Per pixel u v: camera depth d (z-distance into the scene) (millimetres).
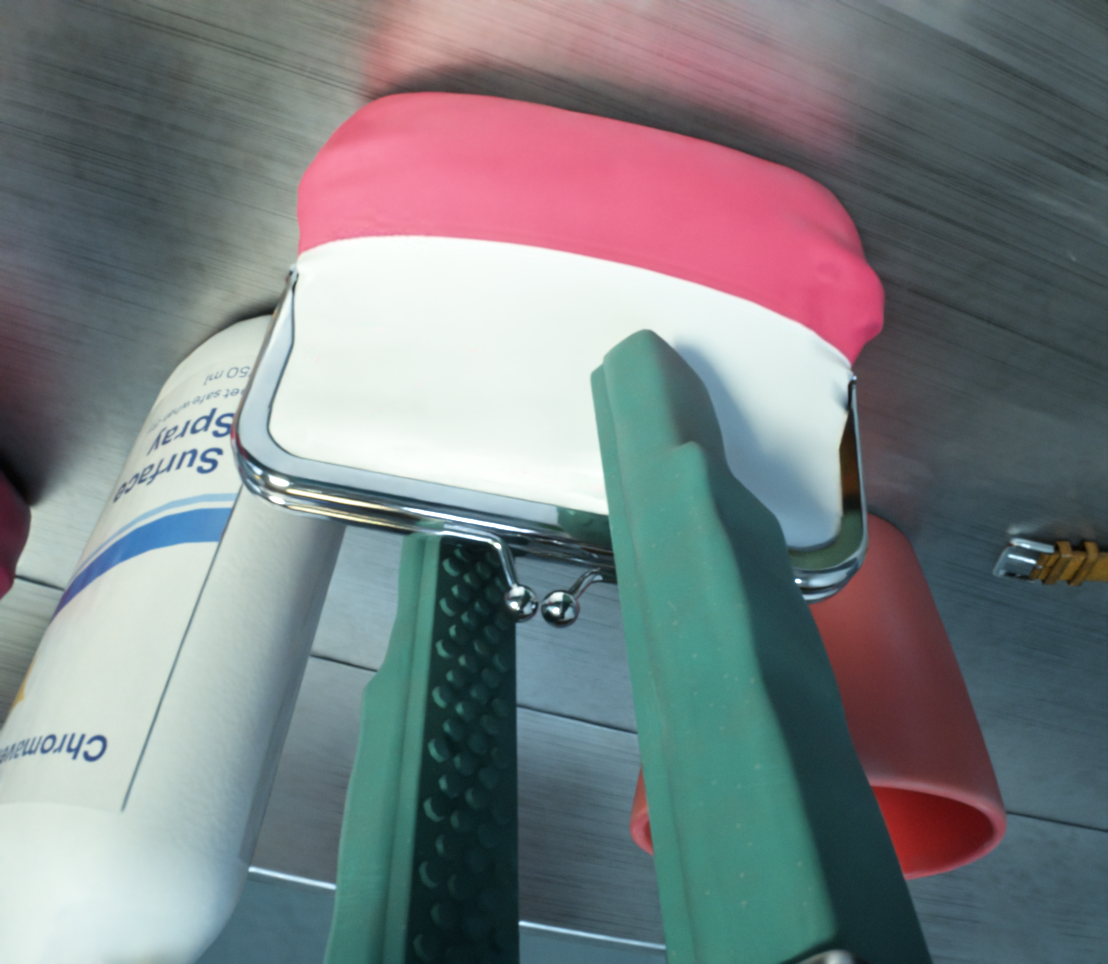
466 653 129
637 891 406
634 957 408
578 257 159
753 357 160
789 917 62
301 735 397
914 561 285
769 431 154
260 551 205
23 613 385
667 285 160
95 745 170
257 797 186
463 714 119
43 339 266
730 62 178
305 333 152
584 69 183
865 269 175
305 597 212
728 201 170
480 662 130
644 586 96
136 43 187
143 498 214
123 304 251
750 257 165
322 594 220
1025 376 236
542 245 159
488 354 149
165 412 240
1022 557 296
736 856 68
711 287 162
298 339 152
